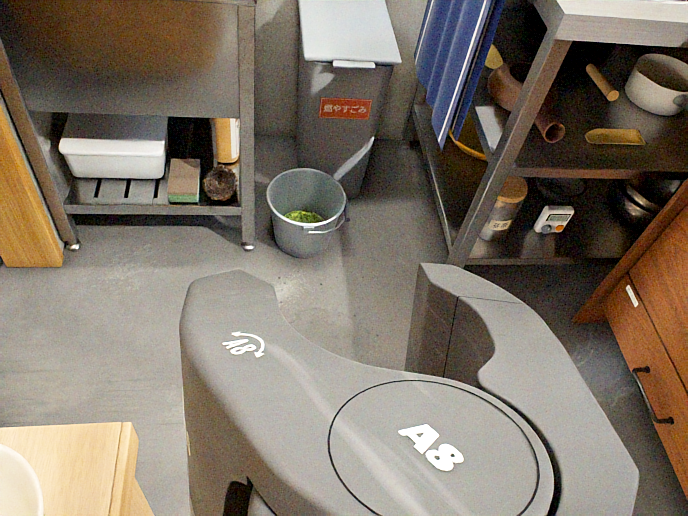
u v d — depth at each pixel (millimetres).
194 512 152
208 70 1018
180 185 1273
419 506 90
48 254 1284
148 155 1249
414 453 100
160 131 1294
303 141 1413
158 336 1249
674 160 1143
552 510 100
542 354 130
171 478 1072
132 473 419
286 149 1677
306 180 1436
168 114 1084
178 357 1225
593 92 1258
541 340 136
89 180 1292
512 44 1341
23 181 1110
